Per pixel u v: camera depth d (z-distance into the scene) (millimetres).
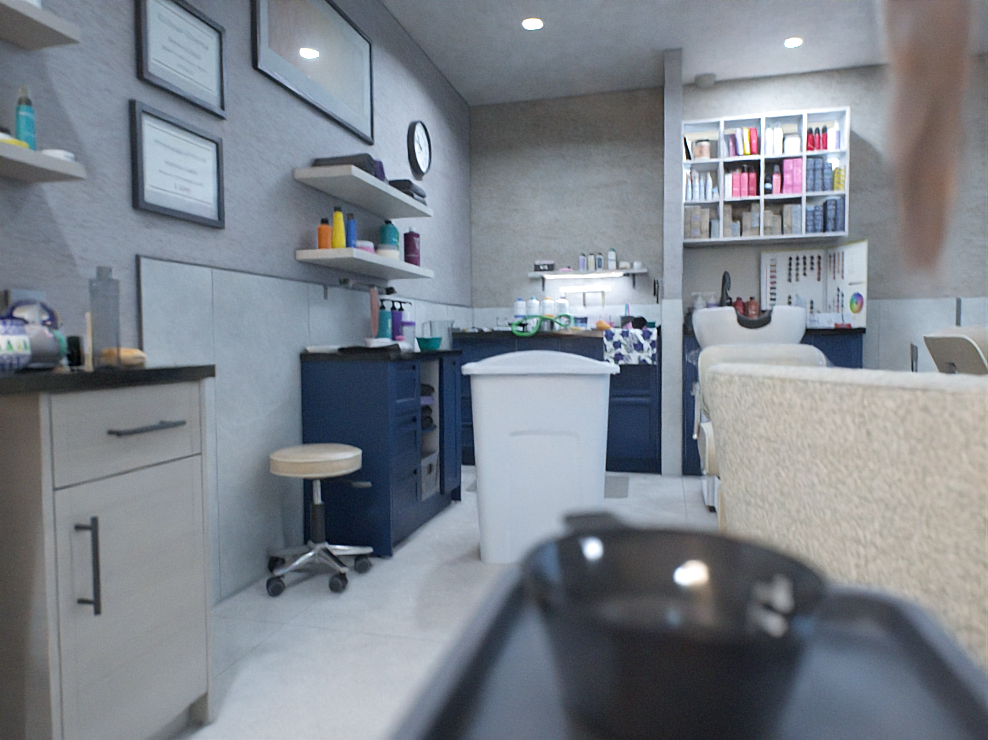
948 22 281
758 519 1580
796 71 4364
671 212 4051
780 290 4424
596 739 270
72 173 1466
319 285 2797
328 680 1671
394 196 2957
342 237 2614
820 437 1346
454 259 4623
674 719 243
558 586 328
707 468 2399
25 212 1521
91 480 1180
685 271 4607
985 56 4104
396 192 2976
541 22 3646
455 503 3468
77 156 1655
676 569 347
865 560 1284
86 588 1158
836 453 1312
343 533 2632
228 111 2226
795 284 4396
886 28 344
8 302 1467
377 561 2567
